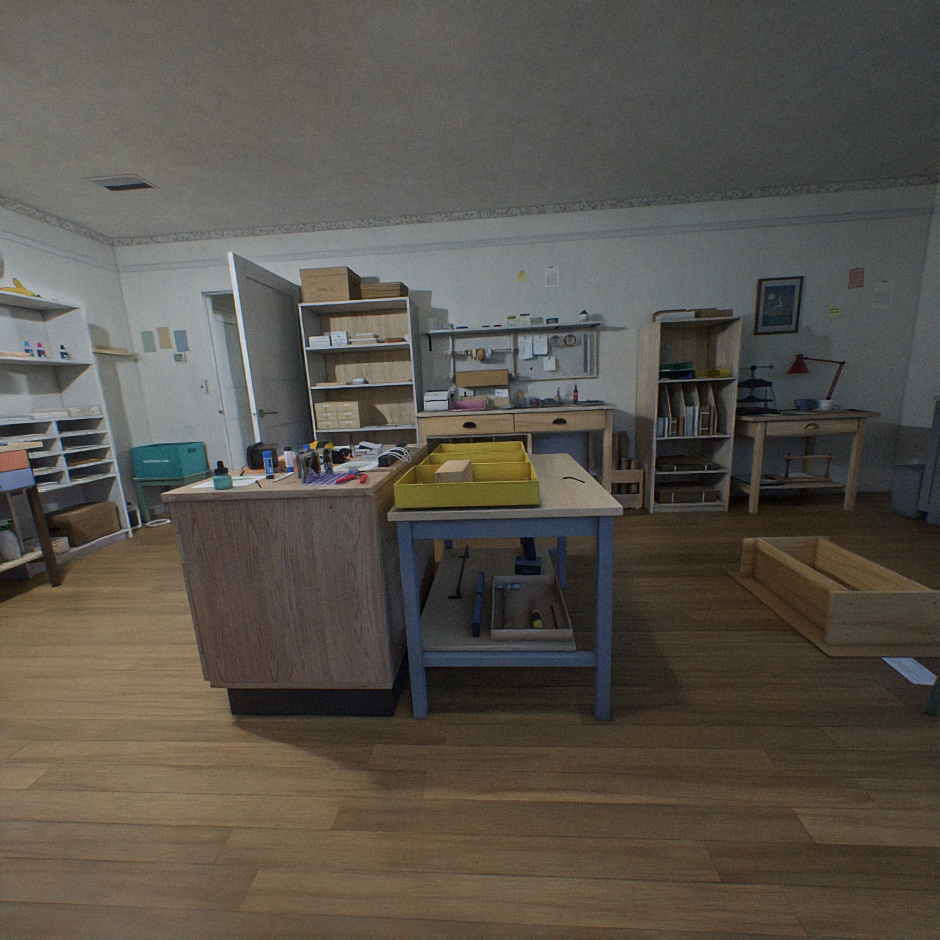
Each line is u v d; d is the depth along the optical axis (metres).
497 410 3.041
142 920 0.859
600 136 2.421
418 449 1.903
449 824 1.020
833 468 3.611
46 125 2.104
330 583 1.267
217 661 1.348
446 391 3.445
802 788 1.068
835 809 1.013
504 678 1.523
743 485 3.352
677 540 2.746
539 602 1.575
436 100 2.056
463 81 1.937
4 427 2.769
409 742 1.264
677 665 1.548
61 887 0.925
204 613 1.315
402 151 2.478
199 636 1.335
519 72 1.898
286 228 3.471
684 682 1.460
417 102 2.064
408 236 3.455
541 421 3.047
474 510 1.183
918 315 3.318
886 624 1.584
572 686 1.467
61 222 3.162
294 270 3.566
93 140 2.240
